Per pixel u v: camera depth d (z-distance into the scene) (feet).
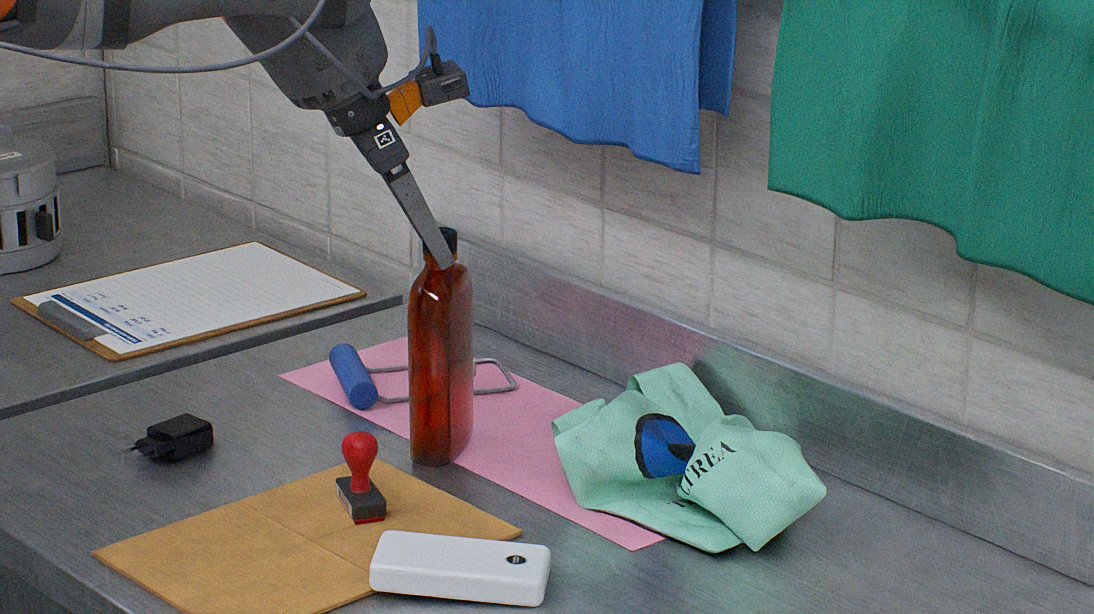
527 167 7.782
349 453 6.540
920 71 6.012
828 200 6.322
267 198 9.036
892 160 6.148
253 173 9.082
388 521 6.577
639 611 6.115
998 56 5.758
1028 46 5.723
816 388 6.880
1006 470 6.392
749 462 6.433
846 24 6.134
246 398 7.447
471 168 8.015
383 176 6.773
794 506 6.343
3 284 8.428
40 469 6.930
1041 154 5.746
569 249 7.714
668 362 7.357
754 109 6.912
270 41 6.311
